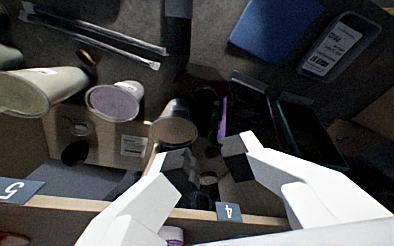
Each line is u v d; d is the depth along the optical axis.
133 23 0.305
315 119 0.414
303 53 0.360
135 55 0.343
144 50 0.338
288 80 0.403
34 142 0.425
